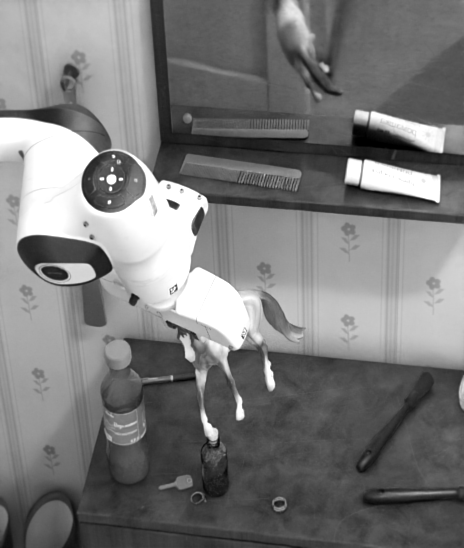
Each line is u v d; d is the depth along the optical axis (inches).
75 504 112.93
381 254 95.32
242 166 90.47
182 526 91.89
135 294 73.44
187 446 95.81
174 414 97.61
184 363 100.51
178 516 92.22
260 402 97.97
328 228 94.86
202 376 81.46
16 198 97.56
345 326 99.08
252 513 92.13
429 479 93.27
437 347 98.82
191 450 95.59
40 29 90.09
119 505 92.97
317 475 93.85
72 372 105.39
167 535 92.56
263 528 91.36
